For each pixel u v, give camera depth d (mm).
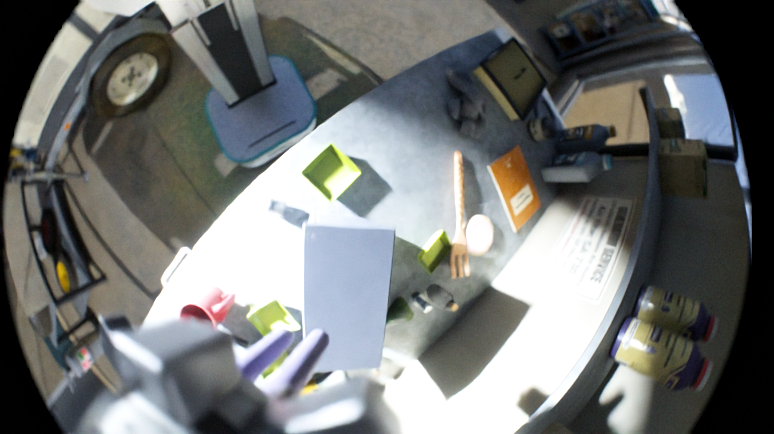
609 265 331
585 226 457
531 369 325
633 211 336
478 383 384
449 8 1301
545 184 616
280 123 923
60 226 508
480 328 502
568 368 266
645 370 88
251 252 418
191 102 961
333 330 268
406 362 552
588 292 340
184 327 55
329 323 265
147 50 507
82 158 652
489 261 579
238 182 1131
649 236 160
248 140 894
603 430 122
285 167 417
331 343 269
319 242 250
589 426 149
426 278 530
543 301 423
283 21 1023
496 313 502
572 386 121
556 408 120
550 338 344
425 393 447
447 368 471
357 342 279
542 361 320
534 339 372
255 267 424
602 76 1153
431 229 516
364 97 438
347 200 458
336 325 268
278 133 928
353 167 436
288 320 450
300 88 920
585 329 293
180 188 1026
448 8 1299
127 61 470
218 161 1079
